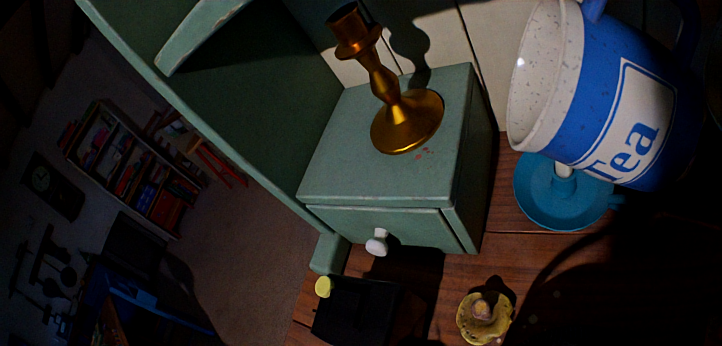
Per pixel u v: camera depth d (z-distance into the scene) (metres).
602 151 0.109
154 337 1.334
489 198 0.354
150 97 2.686
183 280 2.287
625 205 0.247
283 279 1.683
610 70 0.092
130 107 2.508
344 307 0.261
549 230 0.295
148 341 1.233
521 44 0.160
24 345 1.076
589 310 0.230
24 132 1.380
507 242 0.313
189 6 0.217
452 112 0.287
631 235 0.240
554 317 0.246
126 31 0.168
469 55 0.312
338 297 0.270
